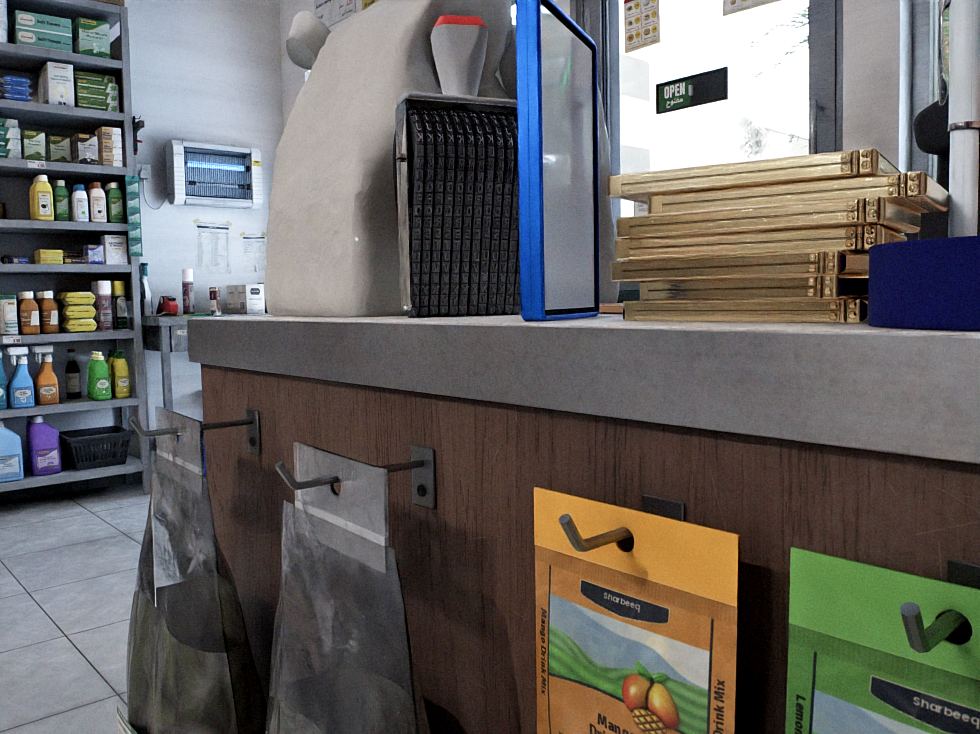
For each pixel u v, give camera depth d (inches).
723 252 11.94
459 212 17.88
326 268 20.89
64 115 136.86
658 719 10.27
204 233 165.99
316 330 17.91
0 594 97.17
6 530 125.35
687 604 9.96
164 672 18.65
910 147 81.14
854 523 9.18
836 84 84.67
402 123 17.89
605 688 10.92
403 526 16.26
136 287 145.51
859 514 9.13
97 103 140.24
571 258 15.33
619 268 13.48
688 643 9.94
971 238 8.17
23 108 131.41
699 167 11.88
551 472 12.91
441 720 15.77
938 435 8.19
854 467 9.14
